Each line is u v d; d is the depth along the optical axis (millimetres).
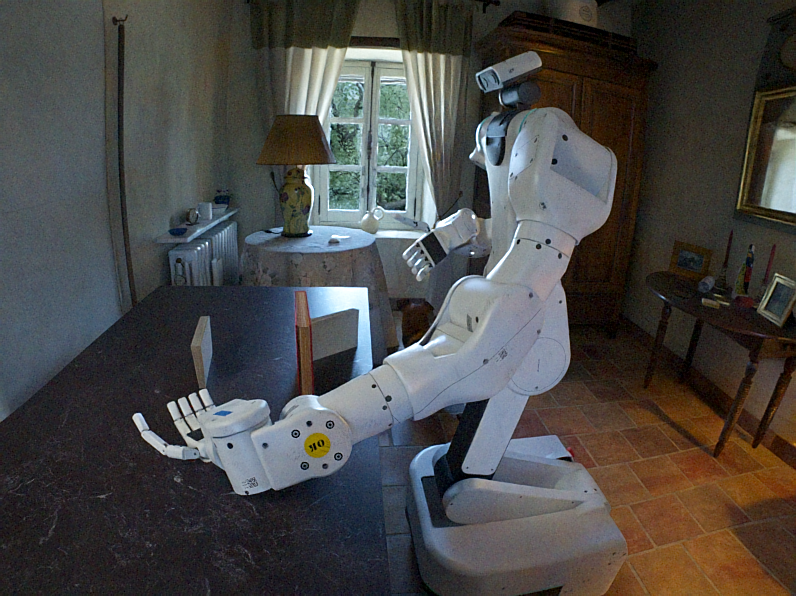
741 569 1155
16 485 551
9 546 459
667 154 2656
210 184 2633
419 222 1095
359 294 1573
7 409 861
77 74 1075
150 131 1681
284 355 1100
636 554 1267
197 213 2174
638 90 2495
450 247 1148
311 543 557
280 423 457
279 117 2283
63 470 601
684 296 1770
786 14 1622
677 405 2218
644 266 3028
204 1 2032
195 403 657
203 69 2234
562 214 552
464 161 3140
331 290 1601
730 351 2108
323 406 498
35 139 934
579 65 2416
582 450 1879
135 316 1268
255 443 446
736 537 1278
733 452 1759
